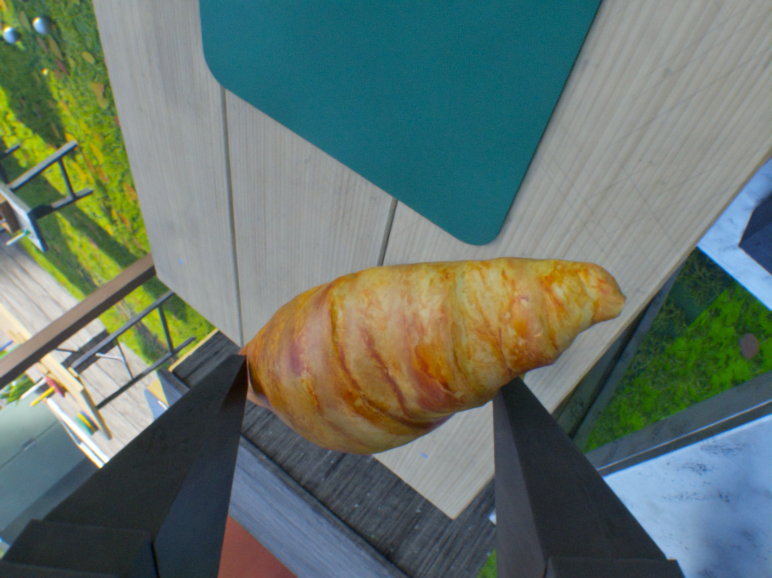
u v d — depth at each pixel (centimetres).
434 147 41.3
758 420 35.3
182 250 82.3
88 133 270.7
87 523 11.5
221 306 85.7
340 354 14.3
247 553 208.0
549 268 13.0
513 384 16.9
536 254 41.9
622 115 31.7
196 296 89.8
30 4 231.4
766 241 81.8
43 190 371.2
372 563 103.5
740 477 38.9
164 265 90.6
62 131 288.6
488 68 34.8
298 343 14.7
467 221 43.7
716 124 28.8
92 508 11.9
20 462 640.3
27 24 243.6
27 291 499.9
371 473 113.0
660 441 45.3
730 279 116.4
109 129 254.6
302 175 53.7
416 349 13.4
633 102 30.9
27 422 668.2
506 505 15.0
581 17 29.5
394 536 106.6
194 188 68.7
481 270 13.3
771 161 84.3
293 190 56.1
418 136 41.6
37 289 502.6
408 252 50.9
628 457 48.3
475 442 63.4
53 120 290.1
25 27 246.8
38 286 504.5
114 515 11.7
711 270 118.0
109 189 295.8
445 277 13.4
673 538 47.8
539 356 13.1
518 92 34.5
